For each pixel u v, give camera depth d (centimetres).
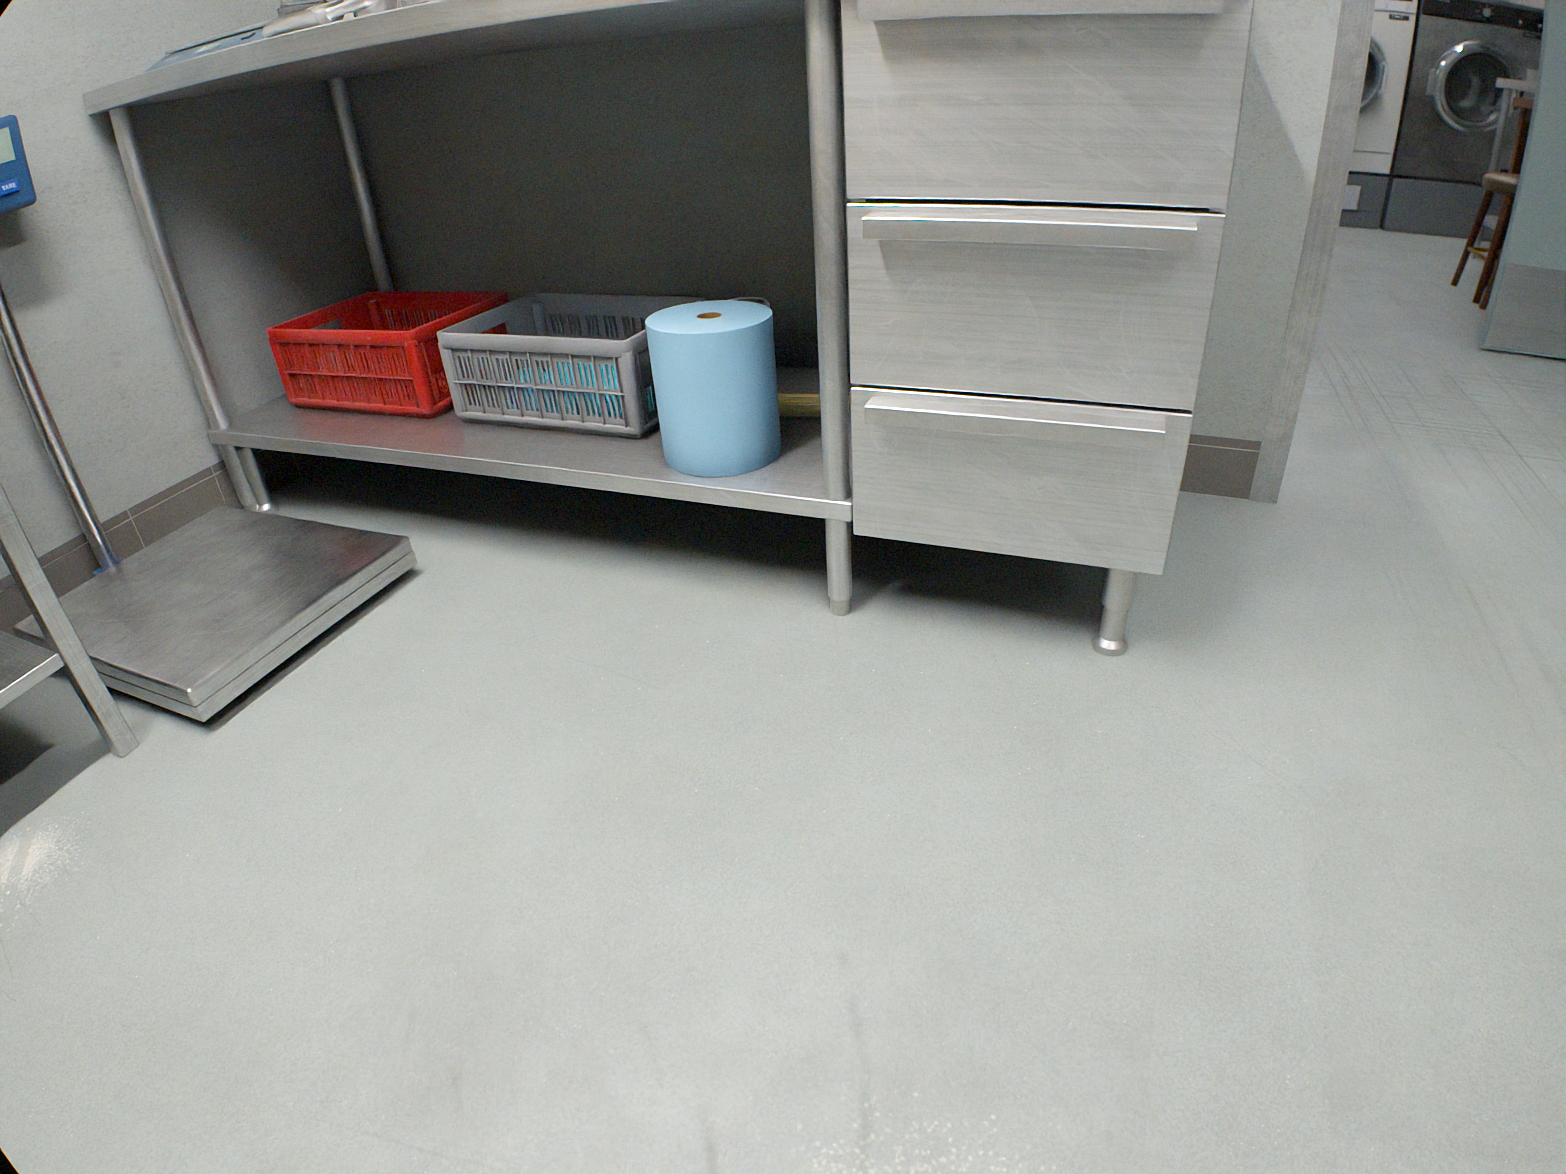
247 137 159.7
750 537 153.1
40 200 124.2
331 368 159.1
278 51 108.4
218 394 158.7
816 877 88.5
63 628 97.9
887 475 112.9
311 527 147.5
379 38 102.6
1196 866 86.9
